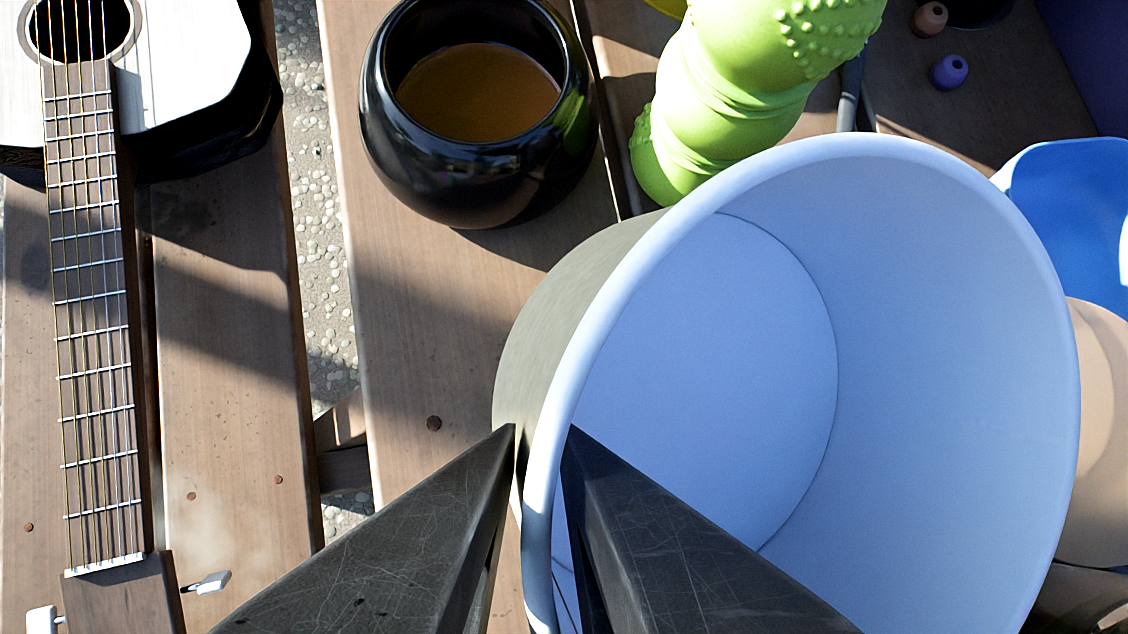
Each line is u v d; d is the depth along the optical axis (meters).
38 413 0.567
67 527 0.458
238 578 0.551
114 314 0.497
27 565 0.537
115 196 0.520
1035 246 0.119
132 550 0.455
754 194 0.134
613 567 0.071
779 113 0.248
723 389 0.160
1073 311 0.268
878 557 0.154
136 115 0.549
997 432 0.141
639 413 0.152
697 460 0.160
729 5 0.202
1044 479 0.134
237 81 0.569
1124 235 0.354
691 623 0.059
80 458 0.470
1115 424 0.257
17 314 0.585
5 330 0.581
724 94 0.238
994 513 0.140
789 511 0.173
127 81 0.555
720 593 0.064
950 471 0.149
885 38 0.390
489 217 0.307
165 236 0.615
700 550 0.071
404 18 0.290
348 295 1.062
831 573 0.157
